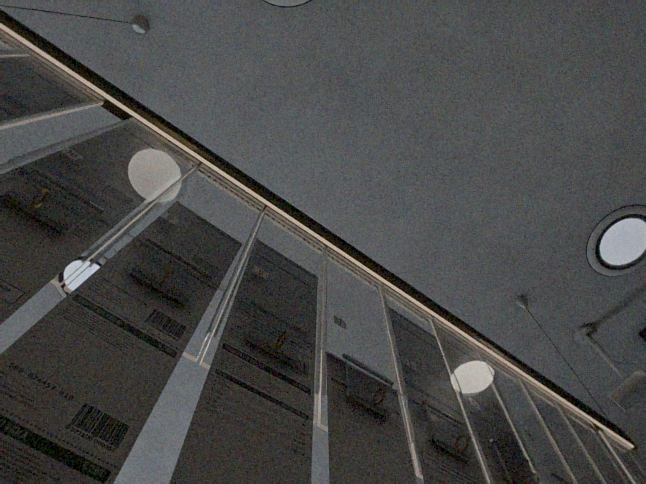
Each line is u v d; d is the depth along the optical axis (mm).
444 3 1008
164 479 1842
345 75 1087
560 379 1541
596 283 1353
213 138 1165
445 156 1177
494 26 1028
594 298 1379
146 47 1062
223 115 1137
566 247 1297
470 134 1149
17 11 1023
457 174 1200
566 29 1025
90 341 260
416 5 1011
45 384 220
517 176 1199
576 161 1175
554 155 1169
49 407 212
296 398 340
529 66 1067
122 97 562
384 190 1225
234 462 258
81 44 1059
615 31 1023
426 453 391
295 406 332
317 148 1174
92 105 520
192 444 250
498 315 1414
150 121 559
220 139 1166
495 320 1424
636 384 1165
